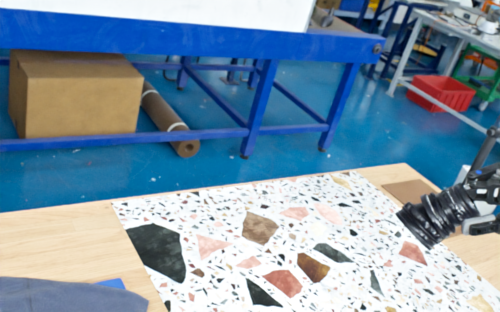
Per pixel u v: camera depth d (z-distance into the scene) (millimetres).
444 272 1142
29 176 2401
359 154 3535
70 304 797
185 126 2963
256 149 3216
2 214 952
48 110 2548
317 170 3174
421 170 3560
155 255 957
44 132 2599
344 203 1295
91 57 2815
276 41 2651
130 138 2560
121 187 2507
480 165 1730
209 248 1013
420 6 4990
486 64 6343
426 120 4507
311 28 2896
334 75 4988
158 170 2723
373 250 1147
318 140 3568
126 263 921
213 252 1005
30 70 2479
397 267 1114
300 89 4392
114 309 809
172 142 2909
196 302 880
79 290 824
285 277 994
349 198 1324
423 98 4784
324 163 3282
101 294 829
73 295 813
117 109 2765
